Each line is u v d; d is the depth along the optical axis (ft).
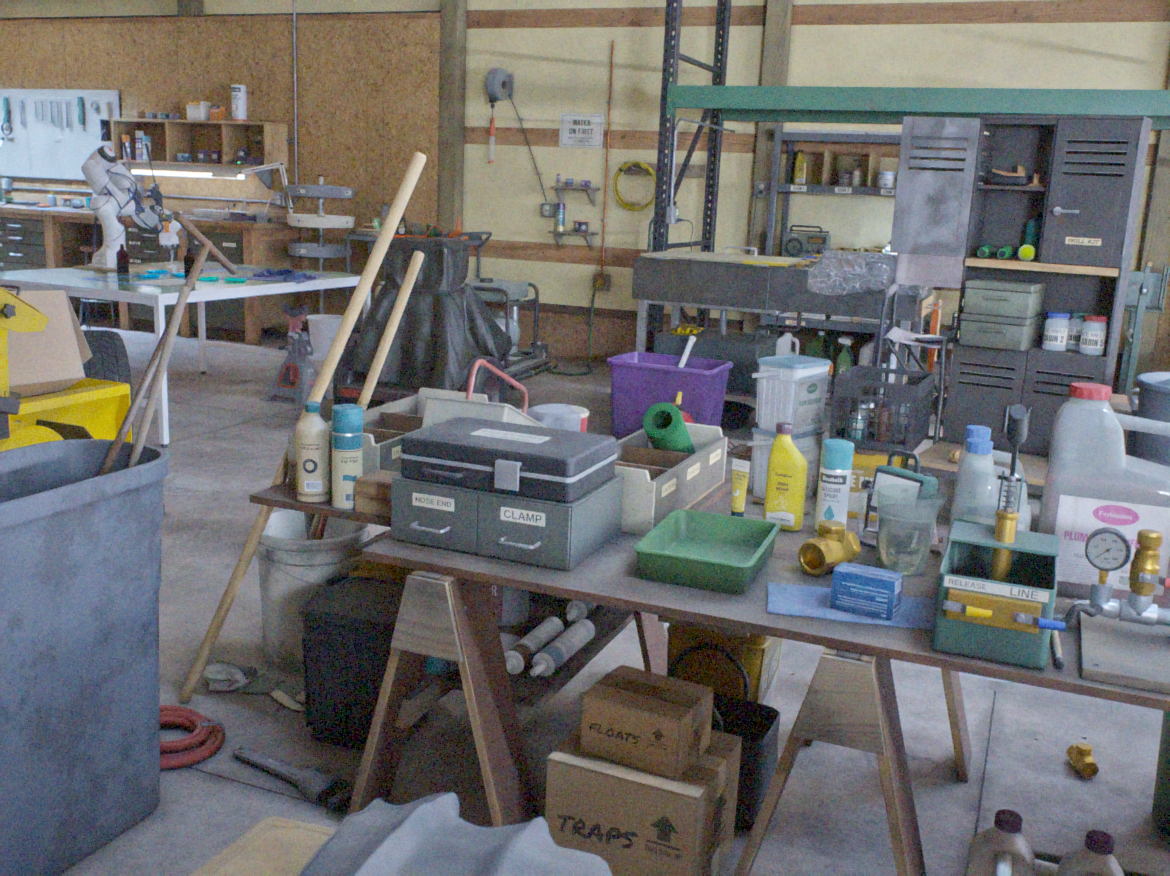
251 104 29.807
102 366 14.923
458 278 18.603
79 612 6.629
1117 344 15.064
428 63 27.649
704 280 19.684
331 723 8.524
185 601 11.279
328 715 8.516
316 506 7.924
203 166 29.887
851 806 8.034
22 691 6.347
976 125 14.850
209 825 7.441
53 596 6.428
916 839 6.307
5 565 6.067
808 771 8.496
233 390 22.261
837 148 24.838
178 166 30.194
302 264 29.601
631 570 6.889
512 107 27.568
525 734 8.868
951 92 19.709
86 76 31.707
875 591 6.211
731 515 8.015
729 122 25.639
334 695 8.453
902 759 6.239
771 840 7.564
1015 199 15.530
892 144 24.389
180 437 18.162
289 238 29.097
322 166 29.333
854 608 6.286
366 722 8.411
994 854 6.180
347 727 8.475
